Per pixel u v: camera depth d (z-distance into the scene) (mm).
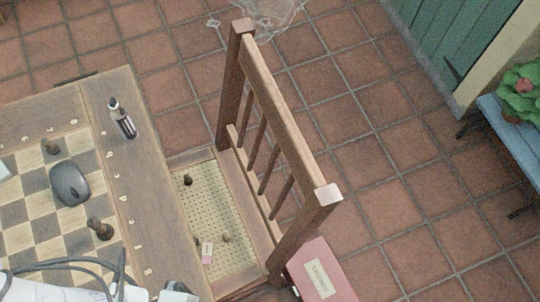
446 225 1633
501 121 1522
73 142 936
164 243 853
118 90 986
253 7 2027
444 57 1702
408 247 1601
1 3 2030
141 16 2004
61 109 967
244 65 856
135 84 993
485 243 1608
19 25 1981
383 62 1912
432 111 1820
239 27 822
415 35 1832
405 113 1815
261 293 1537
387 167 1722
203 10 2019
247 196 1185
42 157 923
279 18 2003
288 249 906
